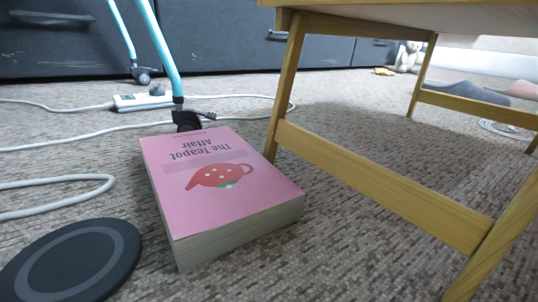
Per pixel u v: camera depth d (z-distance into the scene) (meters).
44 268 0.175
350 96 0.775
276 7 0.268
